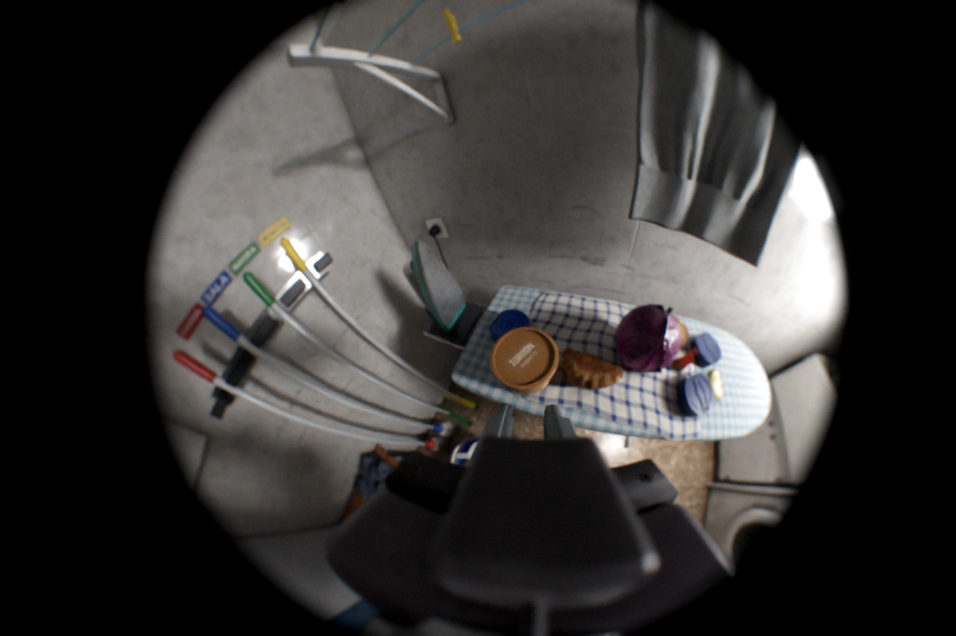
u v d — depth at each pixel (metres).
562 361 0.364
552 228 0.410
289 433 0.235
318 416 0.370
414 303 0.836
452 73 0.131
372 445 0.605
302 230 0.279
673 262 0.288
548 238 0.439
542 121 0.203
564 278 0.522
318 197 0.287
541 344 0.297
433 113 0.228
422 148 0.322
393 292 0.703
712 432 0.119
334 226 0.381
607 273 0.432
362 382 0.588
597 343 0.369
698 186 0.097
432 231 0.530
